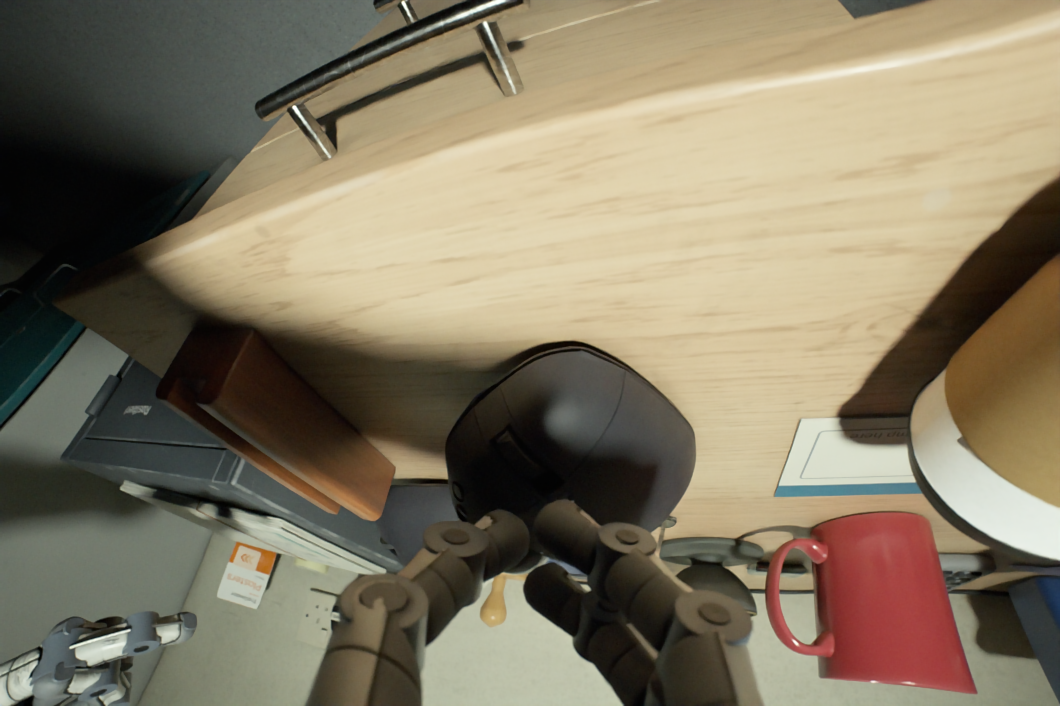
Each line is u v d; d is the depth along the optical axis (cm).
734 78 9.1
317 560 58.8
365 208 13.4
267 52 79.3
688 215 11.9
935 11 8.2
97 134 99.5
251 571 69.3
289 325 19.3
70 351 68.6
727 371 17.1
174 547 81.7
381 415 25.3
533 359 16.6
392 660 8.2
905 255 11.4
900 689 41.5
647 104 9.8
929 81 8.0
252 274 16.8
